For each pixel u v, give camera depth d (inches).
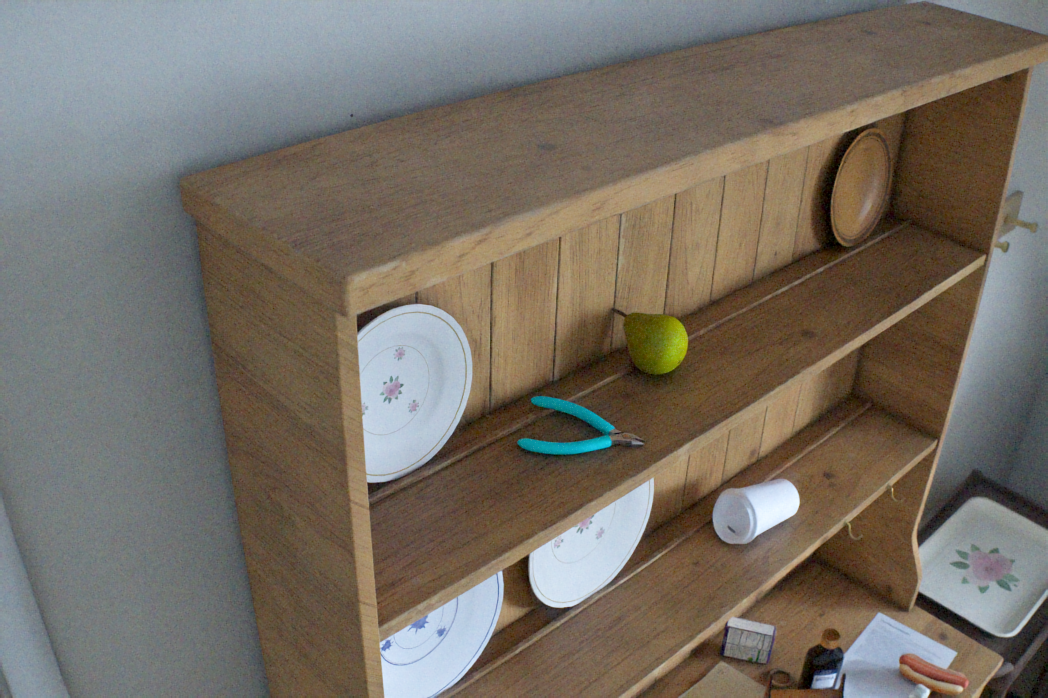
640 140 34.55
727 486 63.28
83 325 31.63
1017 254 92.11
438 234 27.81
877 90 41.28
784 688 68.46
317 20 33.13
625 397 46.38
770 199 54.20
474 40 38.09
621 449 43.09
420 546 37.72
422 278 27.35
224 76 31.64
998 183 58.63
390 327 38.36
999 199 58.94
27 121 27.71
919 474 69.99
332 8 33.33
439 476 41.24
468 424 44.32
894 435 68.19
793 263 58.44
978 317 90.50
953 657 70.58
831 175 57.84
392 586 35.90
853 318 53.19
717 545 58.67
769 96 39.57
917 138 61.69
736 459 63.39
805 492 62.89
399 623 34.81
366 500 31.03
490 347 43.58
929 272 58.21
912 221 64.00
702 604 54.63
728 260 53.64
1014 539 91.54
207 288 33.10
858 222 60.78
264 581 38.55
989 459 113.17
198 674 41.11
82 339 31.80
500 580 48.96
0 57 26.37
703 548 58.44
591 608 54.26
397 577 36.30
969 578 87.13
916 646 71.60
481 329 42.65
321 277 26.30
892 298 55.26
